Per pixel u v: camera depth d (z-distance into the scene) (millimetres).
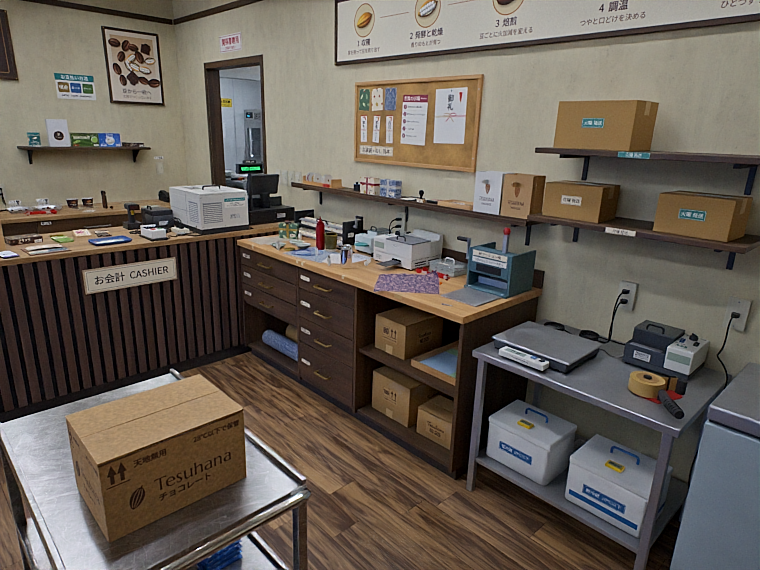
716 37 1869
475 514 2232
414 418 2719
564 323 2504
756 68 1803
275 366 3507
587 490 1996
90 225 4286
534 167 2471
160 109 4973
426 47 2787
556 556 2025
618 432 2406
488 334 2322
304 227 3658
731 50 1844
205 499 1128
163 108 4989
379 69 3084
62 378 2911
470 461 2335
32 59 4214
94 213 4278
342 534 2101
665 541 2119
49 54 4283
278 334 3592
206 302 3411
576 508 2027
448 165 2825
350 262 2793
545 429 2198
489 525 2172
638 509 1860
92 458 975
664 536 2145
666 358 1971
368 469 2503
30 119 4296
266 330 3661
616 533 1908
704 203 1770
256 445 1314
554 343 2139
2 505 2213
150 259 3092
